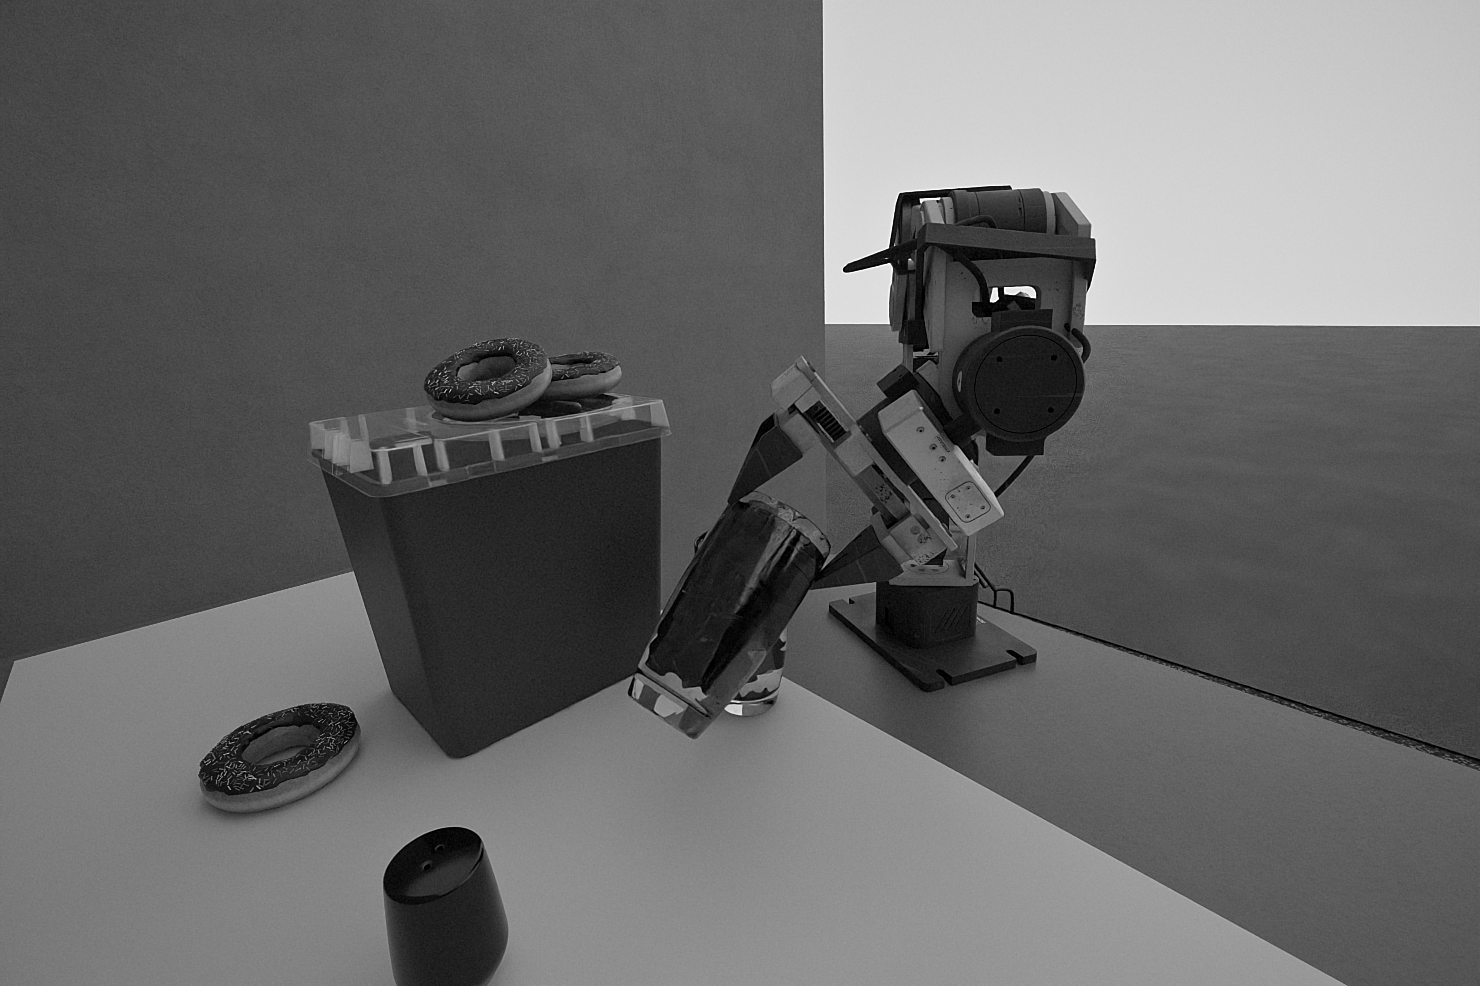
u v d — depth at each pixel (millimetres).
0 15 1185
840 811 460
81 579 1389
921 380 410
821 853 427
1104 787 473
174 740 571
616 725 564
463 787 500
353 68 1549
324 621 776
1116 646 2223
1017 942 364
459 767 521
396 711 597
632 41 2004
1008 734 532
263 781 474
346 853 444
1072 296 357
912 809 459
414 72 1633
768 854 428
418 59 1634
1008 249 345
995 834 435
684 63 2137
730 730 551
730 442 2569
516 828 458
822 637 693
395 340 1711
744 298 2487
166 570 1481
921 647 644
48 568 1353
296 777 483
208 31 1371
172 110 1356
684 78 2147
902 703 578
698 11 2138
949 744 524
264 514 1586
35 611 1351
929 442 362
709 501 2550
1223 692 573
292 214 1520
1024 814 451
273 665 685
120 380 1375
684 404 2384
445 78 1682
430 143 1685
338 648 713
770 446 413
